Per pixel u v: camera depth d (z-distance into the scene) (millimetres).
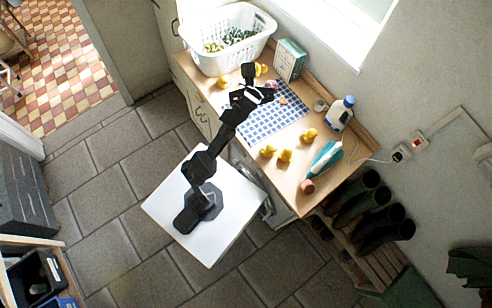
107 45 1638
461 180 891
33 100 2238
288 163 1230
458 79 712
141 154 2110
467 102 722
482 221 867
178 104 2376
